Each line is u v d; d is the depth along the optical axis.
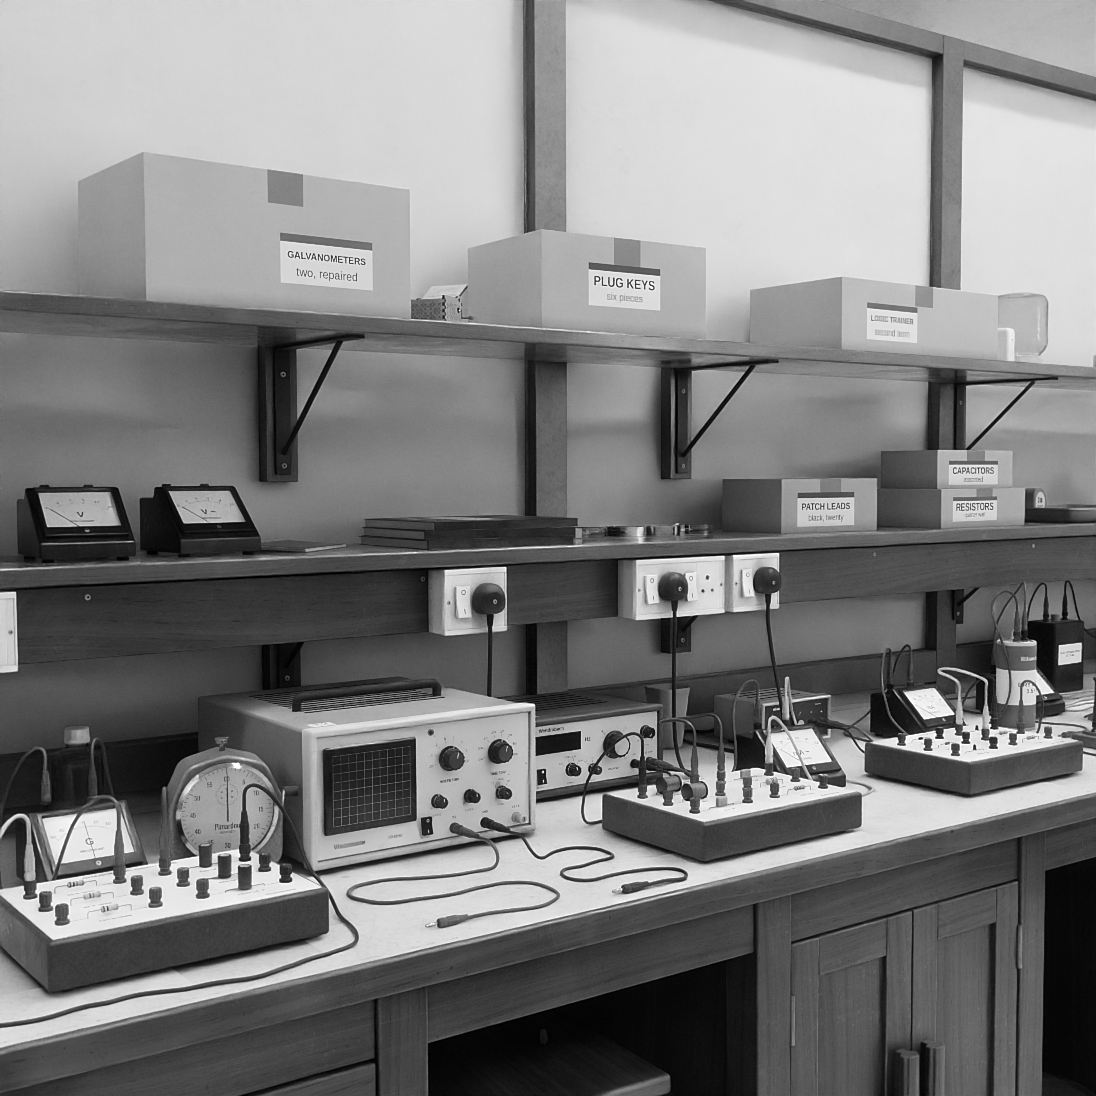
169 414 1.924
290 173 1.737
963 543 2.575
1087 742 2.318
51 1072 1.140
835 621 2.719
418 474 2.159
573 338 1.978
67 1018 1.181
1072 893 2.488
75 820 1.419
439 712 1.715
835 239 2.675
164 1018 1.194
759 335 2.468
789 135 2.592
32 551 1.649
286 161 2.009
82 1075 1.186
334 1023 1.325
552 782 1.957
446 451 2.187
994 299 2.562
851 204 2.696
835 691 2.691
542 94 2.233
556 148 2.253
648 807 1.707
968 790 1.959
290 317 1.724
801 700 2.335
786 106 2.584
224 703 1.788
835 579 2.380
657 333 2.097
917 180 2.805
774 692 2.410
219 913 1.311
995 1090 1.927
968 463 2.590
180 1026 1.203
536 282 1.989
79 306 1.573
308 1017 1.309
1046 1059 2.543
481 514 2.230
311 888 1.374
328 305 1.777
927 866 1.826
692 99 2.451
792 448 2.631
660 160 2.414
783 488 2.326
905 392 2.811
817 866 1.659
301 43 2.015
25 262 1.804
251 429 1.995
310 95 2.027
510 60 2.226
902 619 2.834
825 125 2.646
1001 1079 1.934
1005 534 2.572
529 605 2.009
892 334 2.397
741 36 2.512
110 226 1.707
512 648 2.276
